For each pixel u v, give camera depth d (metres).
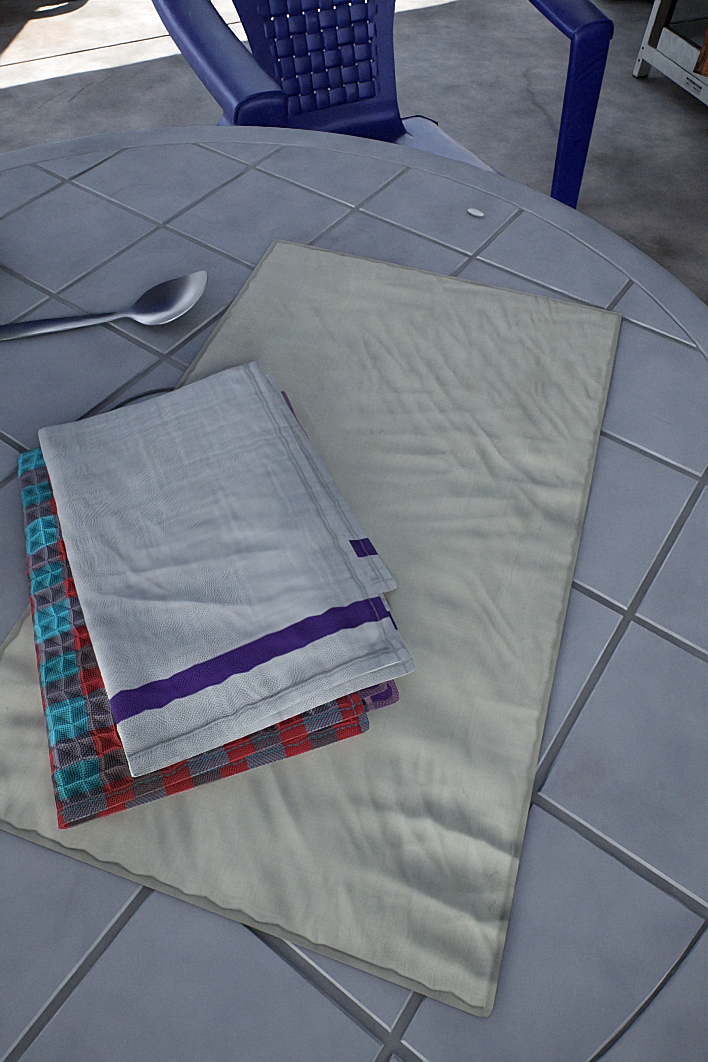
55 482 0.380
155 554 0.360
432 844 0.298
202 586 0.350
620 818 0.306
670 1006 0.267
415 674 0.342
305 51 1.123
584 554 0.384
